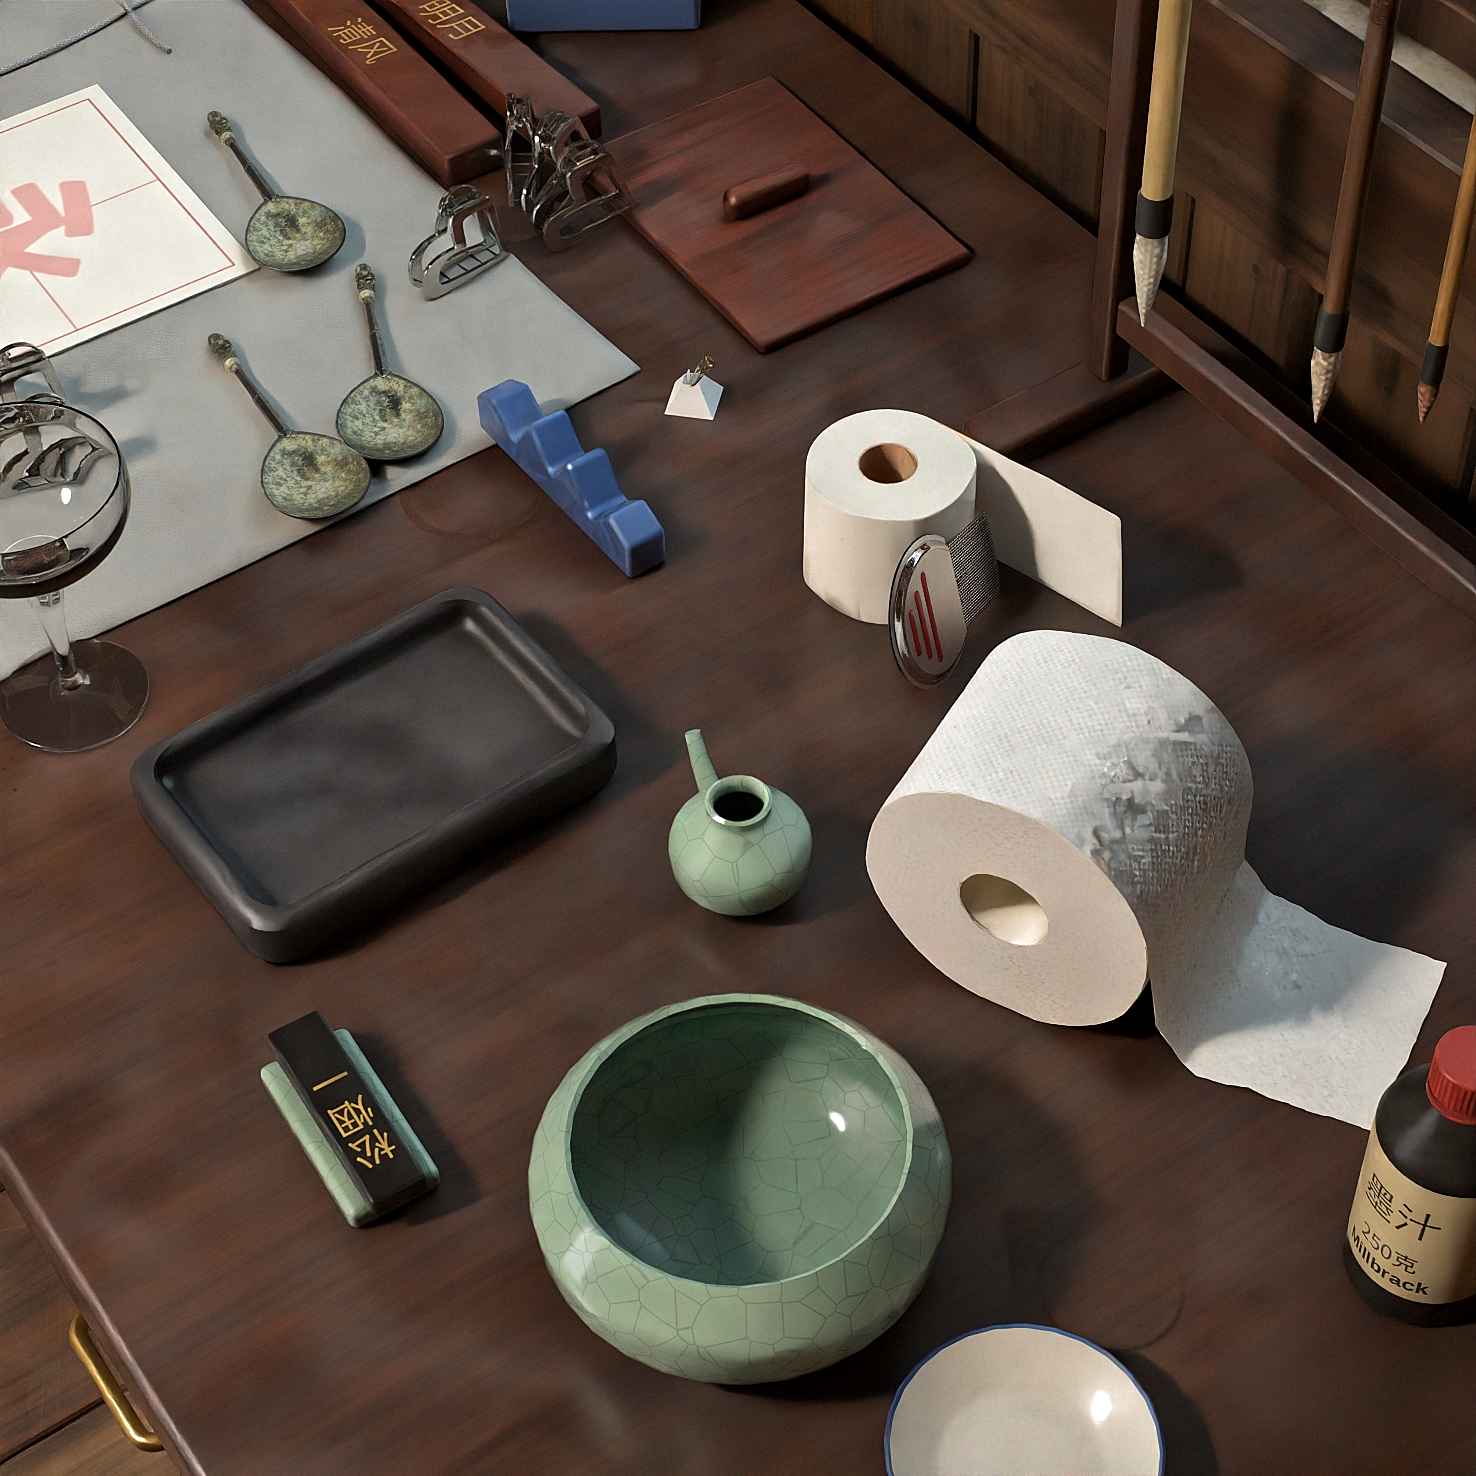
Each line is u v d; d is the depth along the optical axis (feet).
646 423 4.576
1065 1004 3.706
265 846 3.938
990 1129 3.656
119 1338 3.489
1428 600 4.264
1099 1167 3.613
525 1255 3.550
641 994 3.815
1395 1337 3.440
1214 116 4.505
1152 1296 3.487
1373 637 4.216
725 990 3.816
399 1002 3.817
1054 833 3.469
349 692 4.128
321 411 4.605
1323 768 4.048
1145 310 4.198
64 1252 3.574
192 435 4.575
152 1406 3.433
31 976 3.864
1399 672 4.168
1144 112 4.142
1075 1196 3.585
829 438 4.217
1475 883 3.902
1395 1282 3.387
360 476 4.476
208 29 5.332
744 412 4.587
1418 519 4.380
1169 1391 3.400
